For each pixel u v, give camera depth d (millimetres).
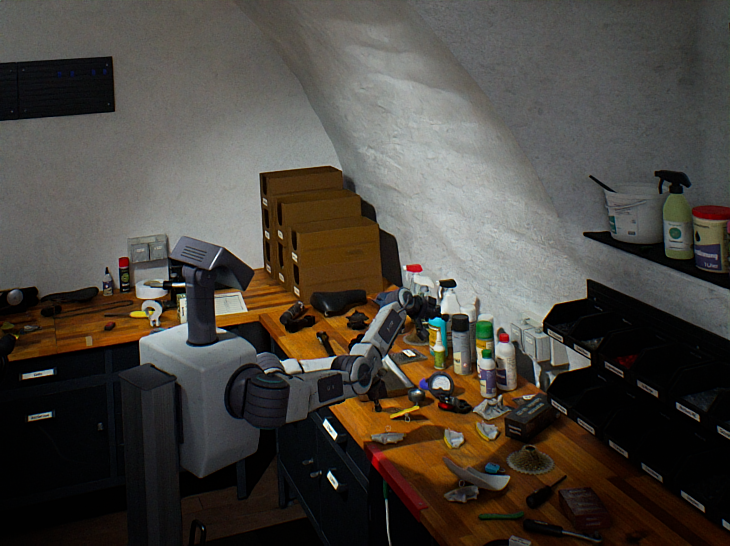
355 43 3430
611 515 2215
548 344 2927
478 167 3056
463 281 3631
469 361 3121
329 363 2502
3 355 1701
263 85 4637
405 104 3363
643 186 2660
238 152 4584
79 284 4311
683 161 2695
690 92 2699
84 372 3654
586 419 2402
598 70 2691
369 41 3273
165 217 4454
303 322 3653
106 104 4345
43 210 4267
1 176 4209
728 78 2623
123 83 4404
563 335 2497
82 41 4345
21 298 3958
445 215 3551
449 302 3384
